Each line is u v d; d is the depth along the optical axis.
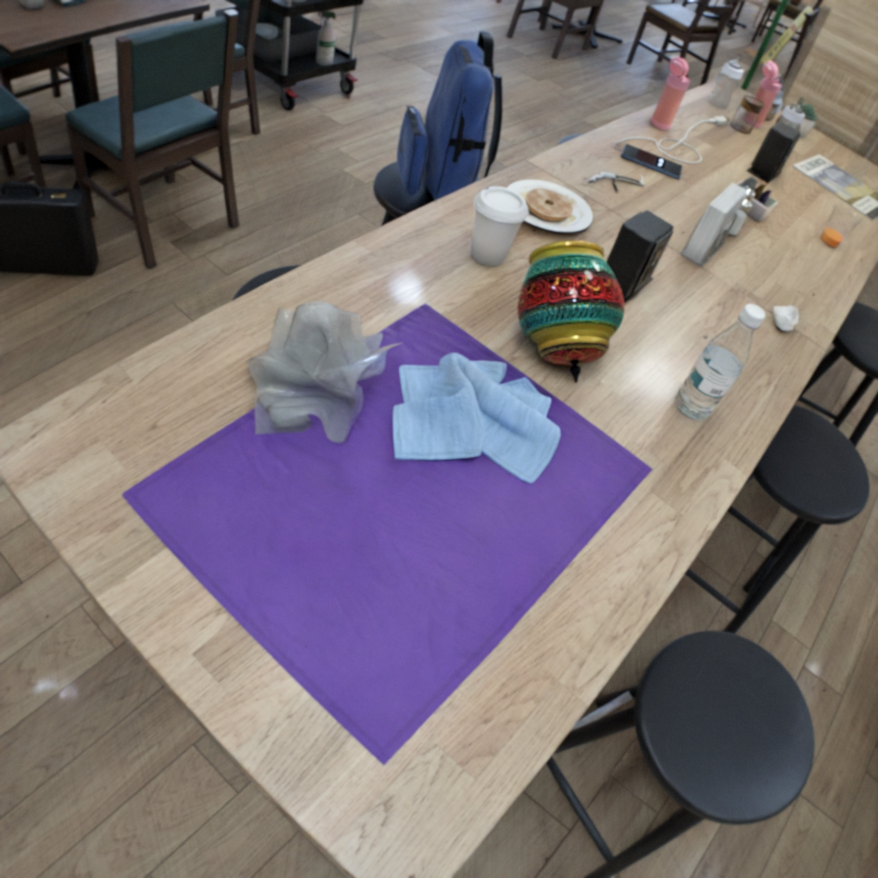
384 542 0.806
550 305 0.953
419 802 0.629
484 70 1.467
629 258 1.141
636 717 1.010
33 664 1.478
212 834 1.337
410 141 1.610
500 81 1.513
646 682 1.035
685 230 1.396
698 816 0.977
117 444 0.820
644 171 1.534
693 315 1.207
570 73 4.313
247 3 2.602
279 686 0.677
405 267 1.137
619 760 1.603
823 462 1.428
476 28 4.562
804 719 1.033
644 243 1.106
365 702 0.683
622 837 1.481
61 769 1.350
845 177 1.799
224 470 0.826
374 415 0.924
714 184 1.571
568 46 4.672
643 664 1.781
